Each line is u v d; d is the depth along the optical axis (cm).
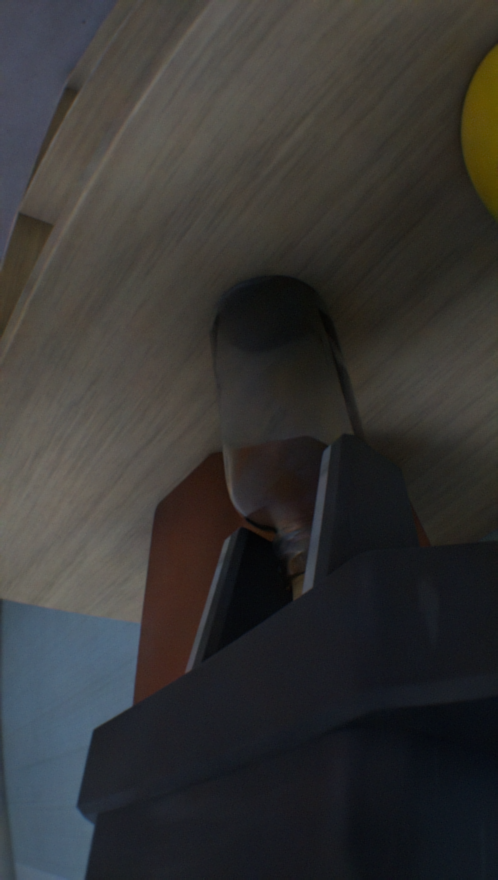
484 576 7.6
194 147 15.1
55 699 98.6
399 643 7.1
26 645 120.9
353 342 21.9
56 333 19.8
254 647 9.4
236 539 16.6
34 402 22.4
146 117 14.1
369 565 8.2
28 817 101.4
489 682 6.4
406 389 24.4
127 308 19.4
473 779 7.0
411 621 7.3
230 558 16.0
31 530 29.9
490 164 13.3
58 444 24.6
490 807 6.8
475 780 7.0
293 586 14.7
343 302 20.3
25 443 24.3
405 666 6.8
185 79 13.3
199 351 21.4
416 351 22.7
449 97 14.2
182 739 9.5
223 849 7.2
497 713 6.7
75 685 91.5
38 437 24.1
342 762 6.6
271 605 15.5
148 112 14.0
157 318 19.9
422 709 6.6
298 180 16.3
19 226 52.6
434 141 15.4
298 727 7.4
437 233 18.2
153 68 13.7
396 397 24.8
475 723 6.9
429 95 14.1
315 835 6.1
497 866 6.0
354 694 6.8
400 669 6.8
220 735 8.7
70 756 87.6
